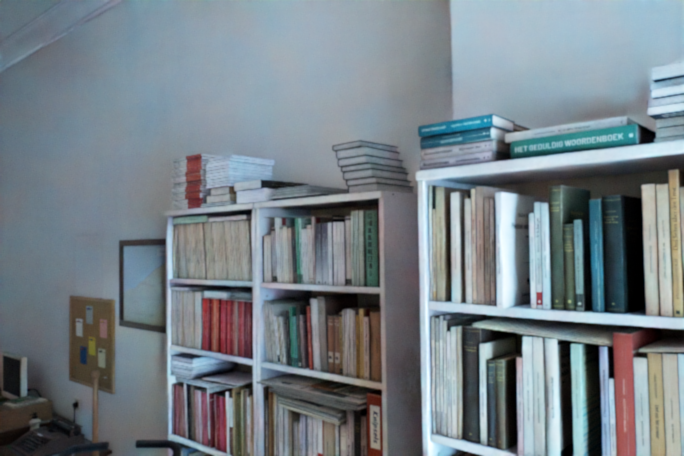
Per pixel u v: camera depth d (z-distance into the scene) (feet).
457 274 4.231
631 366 3.443
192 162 8.187
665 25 4.249
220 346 7.820
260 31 8.816
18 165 15.178
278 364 6.986
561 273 3.744
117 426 11.474
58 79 13.629
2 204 15.895
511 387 4.067
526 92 4.946
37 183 14.330
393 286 6.010
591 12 4.601
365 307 6.428
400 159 7.036
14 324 15.151
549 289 3.785
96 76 12.354
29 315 14.504
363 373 6.116
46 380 13.752
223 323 7.721
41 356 13.971
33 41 14.477
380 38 7.276
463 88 5.350
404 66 7.023
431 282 4.382
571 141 3.687
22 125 15.048
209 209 7.855
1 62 15.950
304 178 8.126
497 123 4.104
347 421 6.247
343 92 7.671
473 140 4.143
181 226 8.442
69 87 13.224
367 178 6.139
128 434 11.186
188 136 10.034
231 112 9.250
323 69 7.922
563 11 4.749
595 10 4.581
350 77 7.595
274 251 7.073
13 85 15.522
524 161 3.848
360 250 6.177
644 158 3.537
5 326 15.572
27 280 14.632
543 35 4.857
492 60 5.162
